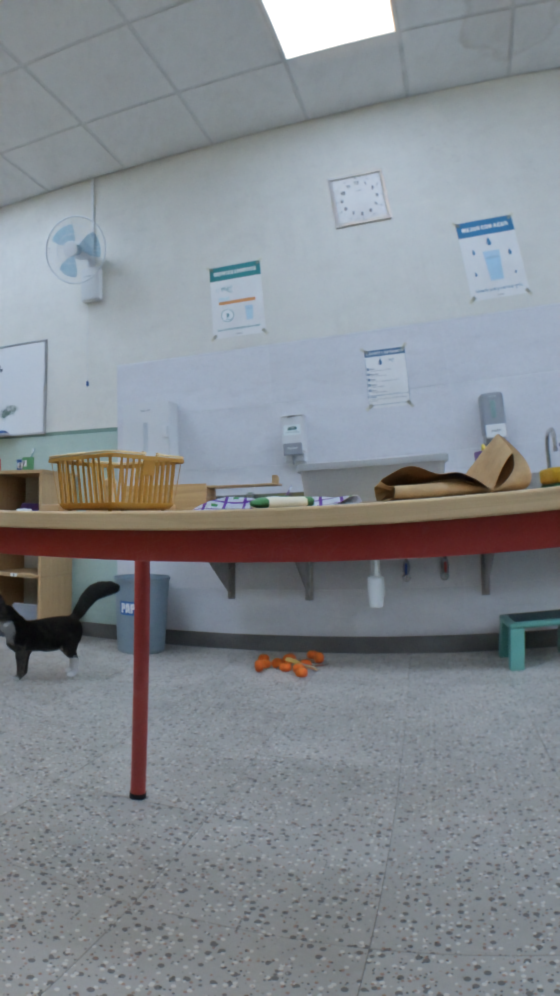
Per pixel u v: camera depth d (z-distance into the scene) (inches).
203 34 103.81
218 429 123.44
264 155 131.23
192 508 48.27
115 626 124.43
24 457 134.92
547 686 60.80
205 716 70.81
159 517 28.18
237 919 28.16
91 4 97.86
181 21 100.91
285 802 44.41
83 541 32.09
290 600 106.88
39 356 152.03
